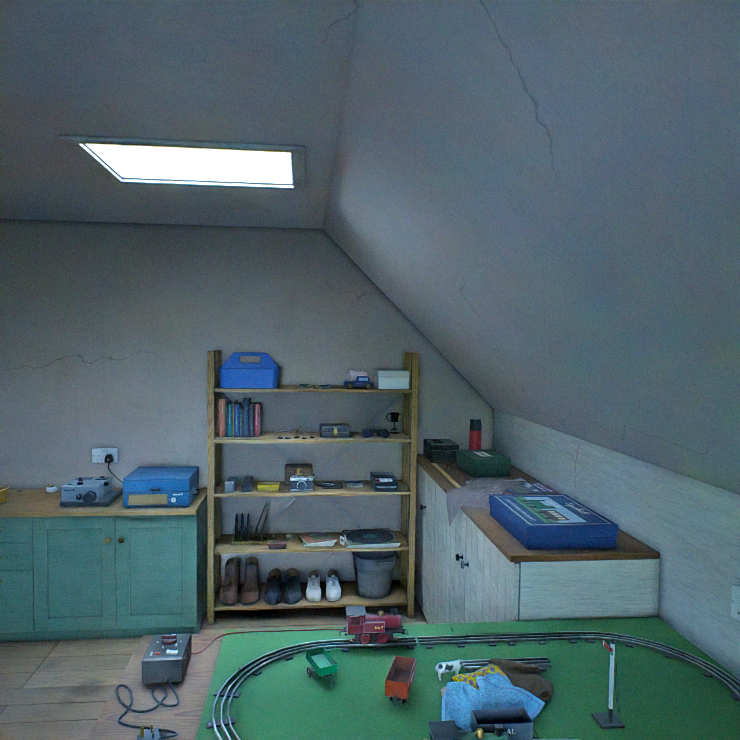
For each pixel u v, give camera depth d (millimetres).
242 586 4026
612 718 1547
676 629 2118
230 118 2033
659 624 2114
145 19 1411
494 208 1611
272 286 3994
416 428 3762
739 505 1817
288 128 2121
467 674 1730
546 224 1447
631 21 806
